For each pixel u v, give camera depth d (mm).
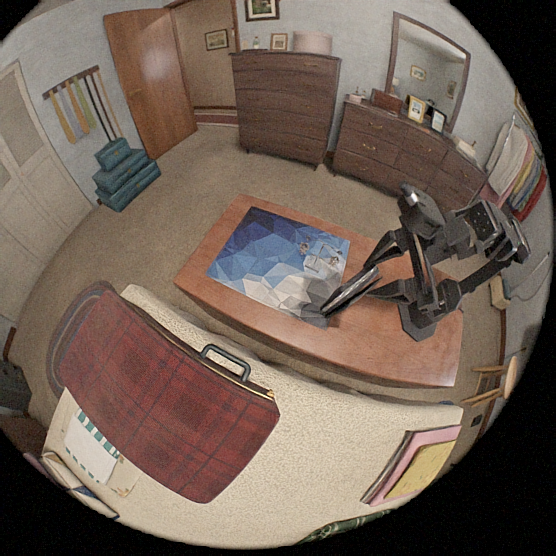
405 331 387
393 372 327
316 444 229
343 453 193
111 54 966
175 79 1772
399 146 1028
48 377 620
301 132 1435
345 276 532
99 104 1224
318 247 603
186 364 265
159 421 195
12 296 820
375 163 1264
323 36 740
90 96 1065
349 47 880
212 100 3222
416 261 173
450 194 937
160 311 471
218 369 316
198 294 539
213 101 3234
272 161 1890
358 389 663
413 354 339
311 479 155
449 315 365
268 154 1987
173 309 549
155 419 197
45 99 661
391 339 389
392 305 449
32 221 1025
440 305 310
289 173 1744
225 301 522
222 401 225
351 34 762
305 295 511
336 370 546
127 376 243
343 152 1368
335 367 467
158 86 1634
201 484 111
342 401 295
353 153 1323
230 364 383
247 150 1956
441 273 468
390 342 384
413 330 377
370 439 198
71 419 187
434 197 1077
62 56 529
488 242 81
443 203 1039
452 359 265
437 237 139
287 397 322
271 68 1085
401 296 193
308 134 1416
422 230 130
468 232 102
